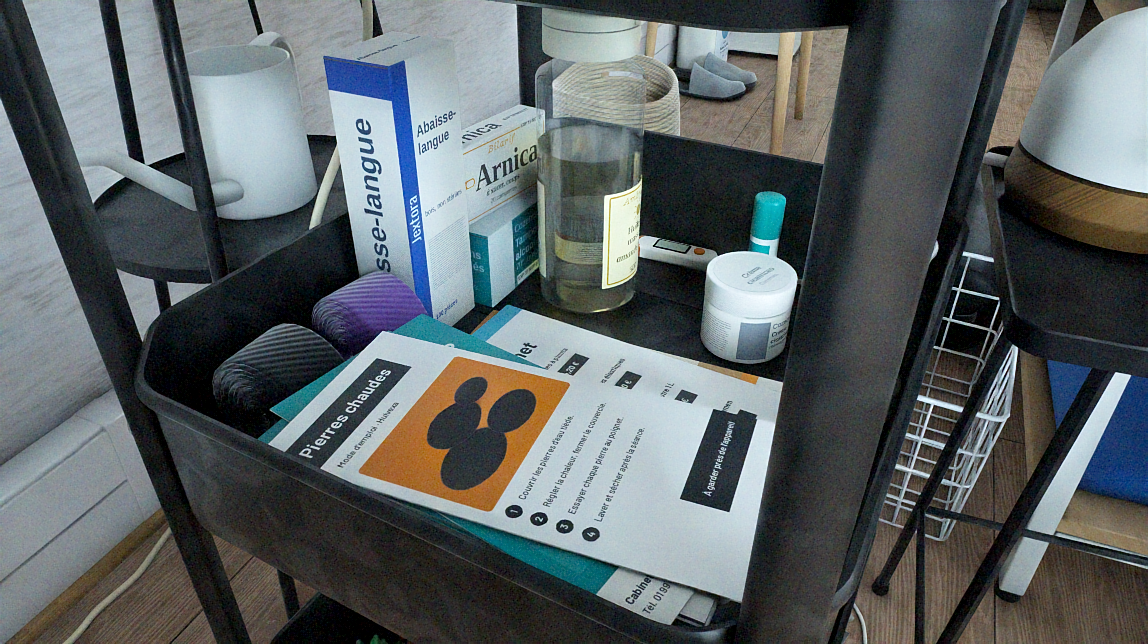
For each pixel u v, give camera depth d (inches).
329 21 43.41
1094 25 117.38
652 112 57.13
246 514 14.50
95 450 33.21
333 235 19.54
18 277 30.53
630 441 13.88
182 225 24.02
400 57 17.25
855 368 7.21
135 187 26.31
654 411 14.53
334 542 13.32
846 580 10.60
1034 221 20.41
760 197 20.96
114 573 34.65
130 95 25.73
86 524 33.58
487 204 22.20
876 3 5.49
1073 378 35.94
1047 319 16.99
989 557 21.04
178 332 16.30
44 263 31.39
